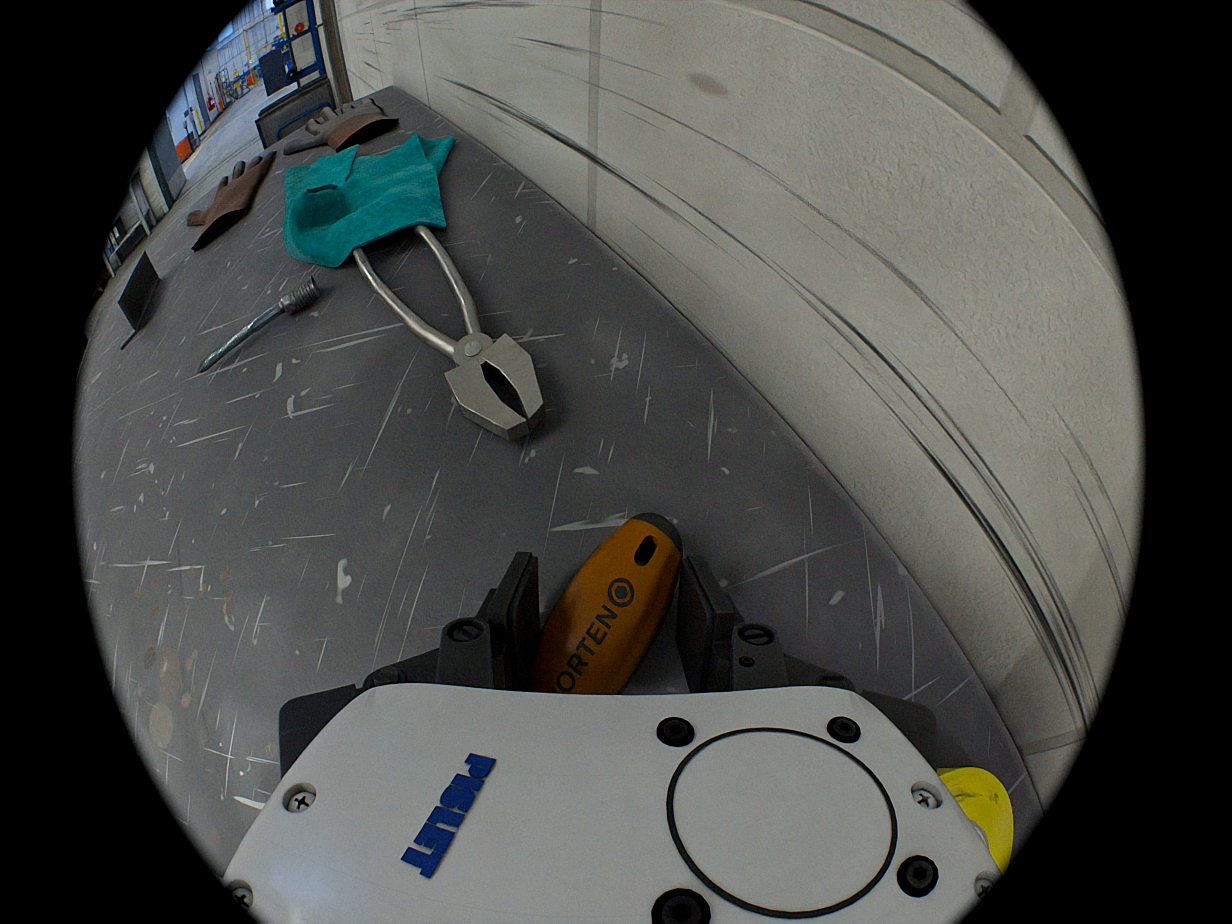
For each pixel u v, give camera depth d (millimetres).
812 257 139
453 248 247
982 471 109
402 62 429
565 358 202
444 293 225
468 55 273
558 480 170
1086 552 71
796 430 191
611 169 213
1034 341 75
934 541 140
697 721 54
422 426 180
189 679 110
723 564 156
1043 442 82
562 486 169
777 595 150
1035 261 65
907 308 114
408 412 184
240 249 269
